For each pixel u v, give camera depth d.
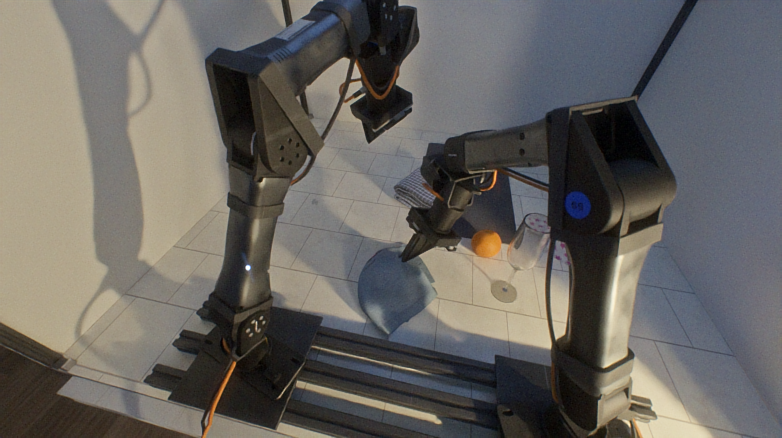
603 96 1.005
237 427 0.464
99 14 0.510
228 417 0.471
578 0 0.854
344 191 0.911
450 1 0.918
